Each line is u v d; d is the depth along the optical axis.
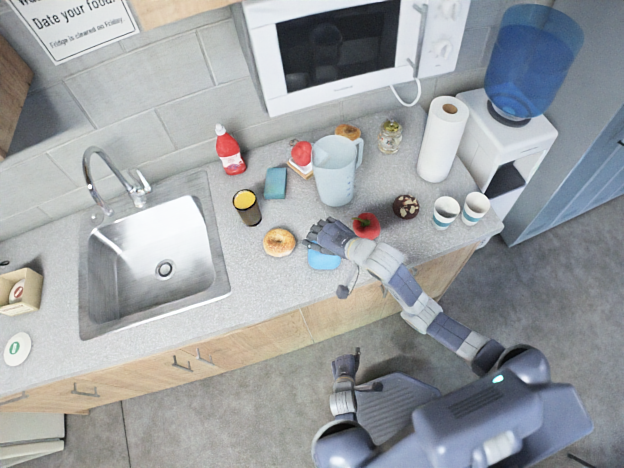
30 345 0.941
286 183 1.199
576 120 1.218
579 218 2.057
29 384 0.885
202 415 1.637
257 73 0.699
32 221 1.158
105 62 0.823
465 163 1.402
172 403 1.670
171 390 1.706
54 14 0.668
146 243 1.315
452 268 1.396
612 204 2.091
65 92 0.836
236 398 1.678
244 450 1.543
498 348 0.747
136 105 0.968
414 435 0.566
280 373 1.735
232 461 1.516
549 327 1.731
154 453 1.536
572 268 1.890
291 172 1.225
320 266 1.024
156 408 1.656
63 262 1.102
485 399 0.445
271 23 0.556
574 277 1.860
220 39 0.900
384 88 1.264
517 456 0.524
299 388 1.691
